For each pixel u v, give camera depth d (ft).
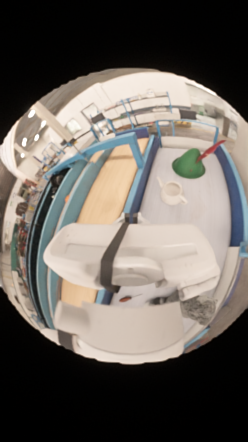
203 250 0.231
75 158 1.510
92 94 3.514
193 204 1.305
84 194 1.592
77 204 1.492
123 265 0.174
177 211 1.373
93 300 0.952
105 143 1.068
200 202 1.267
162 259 0.233
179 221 1.313
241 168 0.726
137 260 0.183
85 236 0.302
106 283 0.167
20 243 4.823
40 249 1.425
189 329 0.481
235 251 0.641
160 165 1.799
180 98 2.976
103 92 3.506
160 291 1.050
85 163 2.241
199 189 1.334
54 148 28.350
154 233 0.318
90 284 0.205
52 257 0.180
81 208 1.595
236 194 0.831
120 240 0.251
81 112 6.460
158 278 0.228
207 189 1.273
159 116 1.203
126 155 1.721
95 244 0.273
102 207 1.435
